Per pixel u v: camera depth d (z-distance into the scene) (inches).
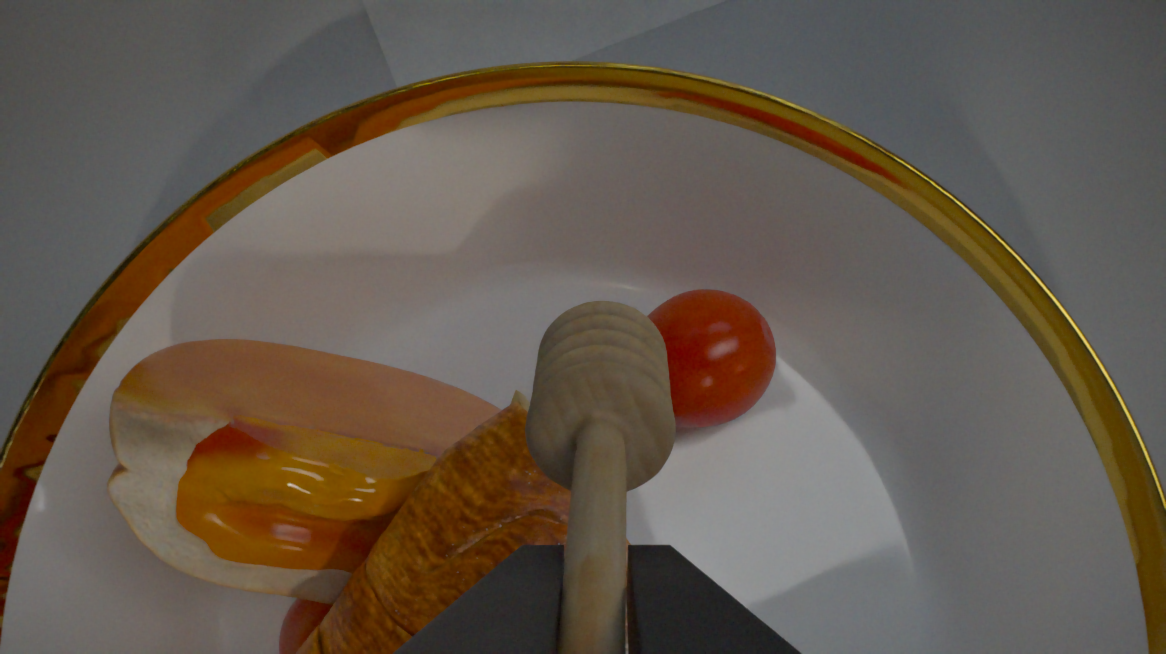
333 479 8.20
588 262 11.28
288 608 10.71
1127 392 11.35
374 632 7.50
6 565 9.19
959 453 10.32
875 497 10.85
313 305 10.74
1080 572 9.48
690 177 10.44
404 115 9.93
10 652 9.16
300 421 8.81
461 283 11.28
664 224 10.86
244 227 9.96
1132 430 9.05
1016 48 12.18
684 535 10.80
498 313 11.30
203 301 10.06
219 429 8.31
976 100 12.06
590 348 5.42
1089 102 12.03
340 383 9.94
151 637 10.18
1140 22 12.23
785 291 10.87
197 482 8.34
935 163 11.91
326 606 9.49
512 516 7.15
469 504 7.24
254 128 12.11
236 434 8.26
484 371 11.18
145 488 8.33
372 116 9.85
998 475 10.05
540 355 5.92
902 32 12.24
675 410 10.01
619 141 10.30
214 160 12.04
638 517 10.85
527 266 11.29
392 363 11.21
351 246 10.59
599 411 5.23
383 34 12.31
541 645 3.33
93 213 11.93
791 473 10.92
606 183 10.63
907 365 10.46
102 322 9.52
